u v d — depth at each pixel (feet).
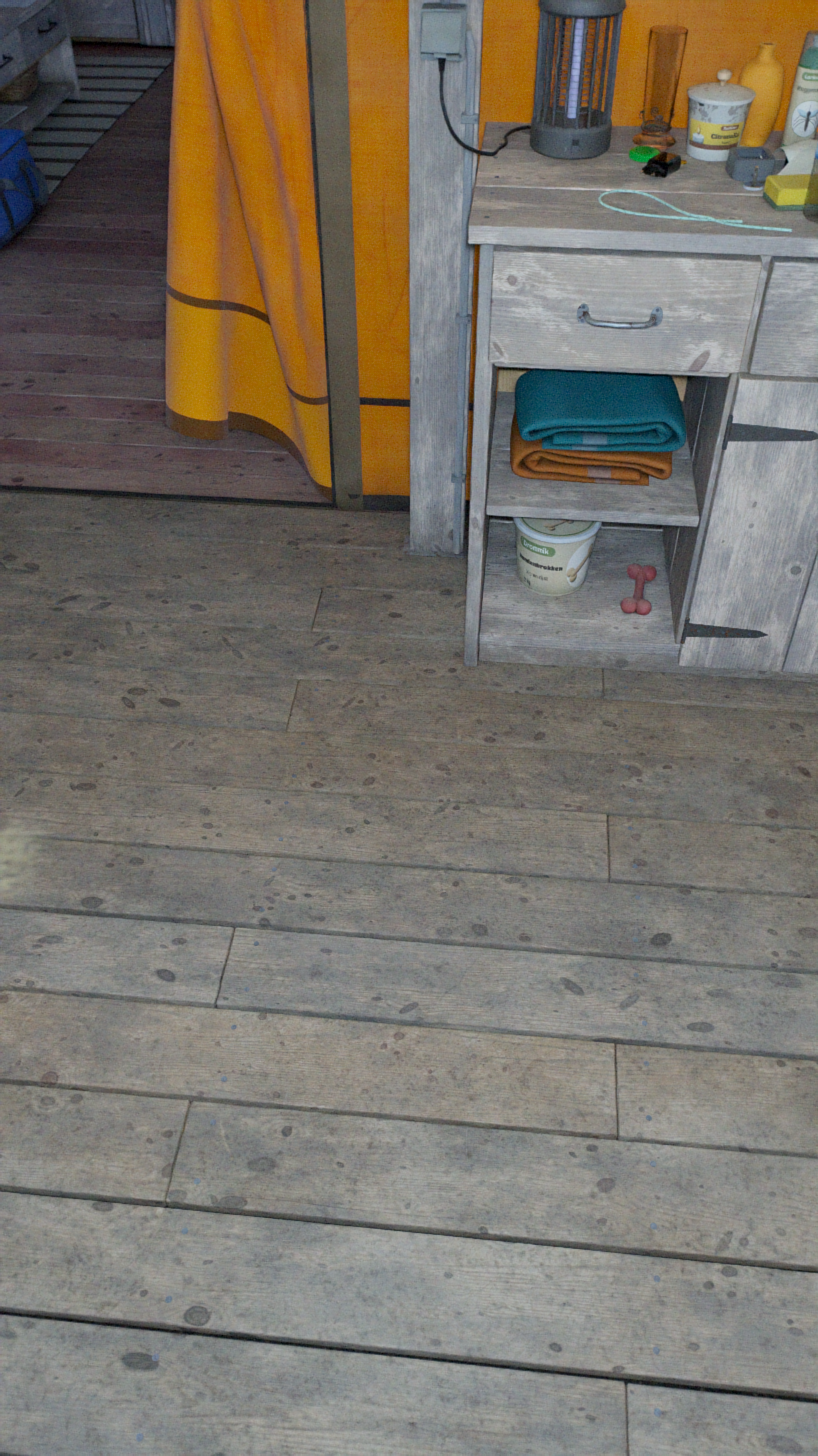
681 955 5.824
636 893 6.109
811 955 5.824
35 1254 4.749
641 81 6.563
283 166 7.114
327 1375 4.420
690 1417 4.318
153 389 10.172
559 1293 4.638
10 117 14.878
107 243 12.600
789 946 5.864
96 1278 4.680
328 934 5.968
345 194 7.149
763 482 6.176
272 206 7.046
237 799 6.599
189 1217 4.860
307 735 6.985
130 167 14.386
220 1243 4.782
